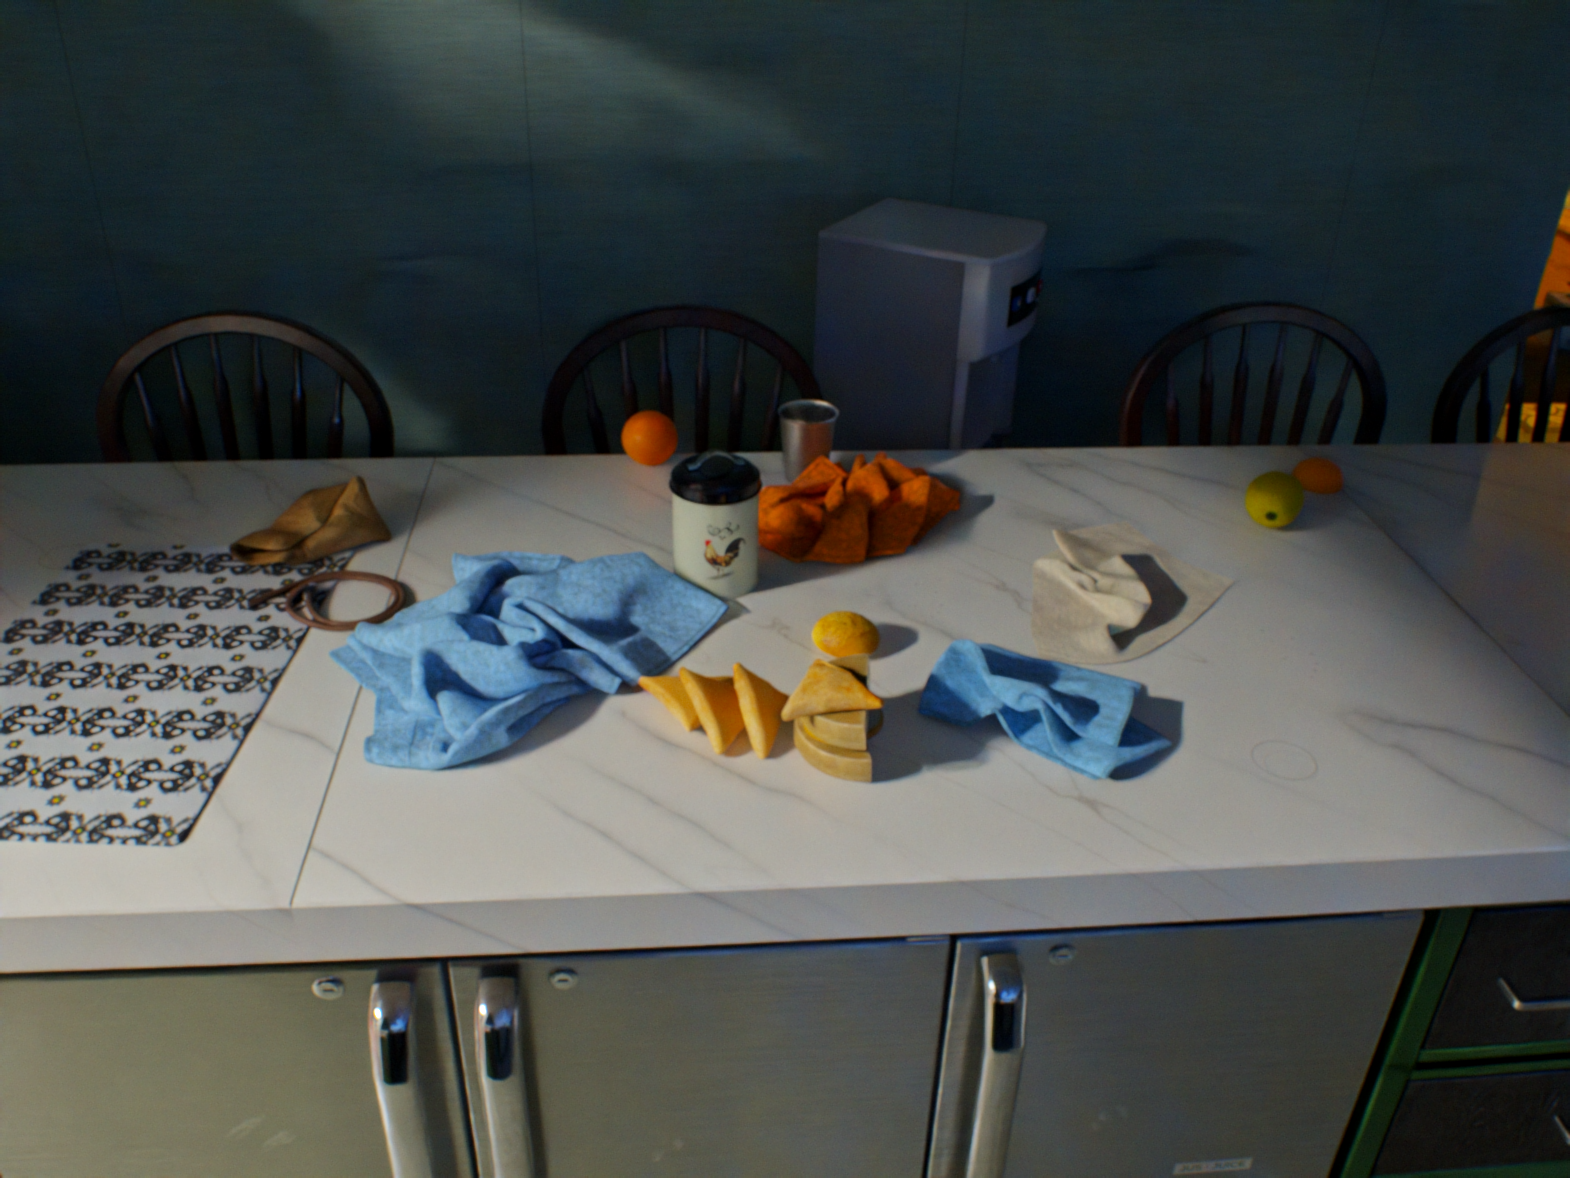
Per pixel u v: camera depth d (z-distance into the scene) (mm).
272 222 2859
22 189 2777
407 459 1922
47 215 2808
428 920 1162
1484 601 1640
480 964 1234
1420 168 3016
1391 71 2900
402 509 1785
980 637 1541
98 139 2741
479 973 1240
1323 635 1562
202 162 2783
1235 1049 1388
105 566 1629
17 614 1534
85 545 1680
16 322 2916
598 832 1232
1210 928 1295
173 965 1164
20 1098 1274
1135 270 3082
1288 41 2850
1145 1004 1340
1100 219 3014
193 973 1212
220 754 1313
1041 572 1673
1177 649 1528
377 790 1276
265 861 1186
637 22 2722
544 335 3039
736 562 1580
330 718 1375
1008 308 2501
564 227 2920
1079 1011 1337
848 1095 1371
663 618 1540
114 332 2947
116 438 2156
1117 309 3127
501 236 2918
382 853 1200
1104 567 1658
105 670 1435
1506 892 1263
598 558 1569
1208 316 2262
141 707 1378
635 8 2708
